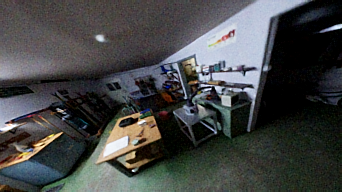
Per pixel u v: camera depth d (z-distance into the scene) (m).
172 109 3.114
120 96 5.267
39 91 2.050
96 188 1.241
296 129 1.426
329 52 1.545
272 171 1.012
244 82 1.240
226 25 1.107
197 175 1.130
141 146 1.057
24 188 1.275
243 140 1.444
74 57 1.157
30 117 1.630
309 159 1.041
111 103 5.158
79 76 2.894
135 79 5.156
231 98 1.172
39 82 2.045
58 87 2.542
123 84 5.082
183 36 1.310
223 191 0.946
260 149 1.260
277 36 1.032
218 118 1.549
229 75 1.396
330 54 1.545
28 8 0.417
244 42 1.025
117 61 1.968
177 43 1.617
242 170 1.079
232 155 1.265
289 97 2.259
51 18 0.499
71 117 2.174
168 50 2.037
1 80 1.424
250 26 0.916
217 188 0.977
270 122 1.668
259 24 0.853
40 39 0.654
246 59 1.087
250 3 0.821
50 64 1.211
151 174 1.259
